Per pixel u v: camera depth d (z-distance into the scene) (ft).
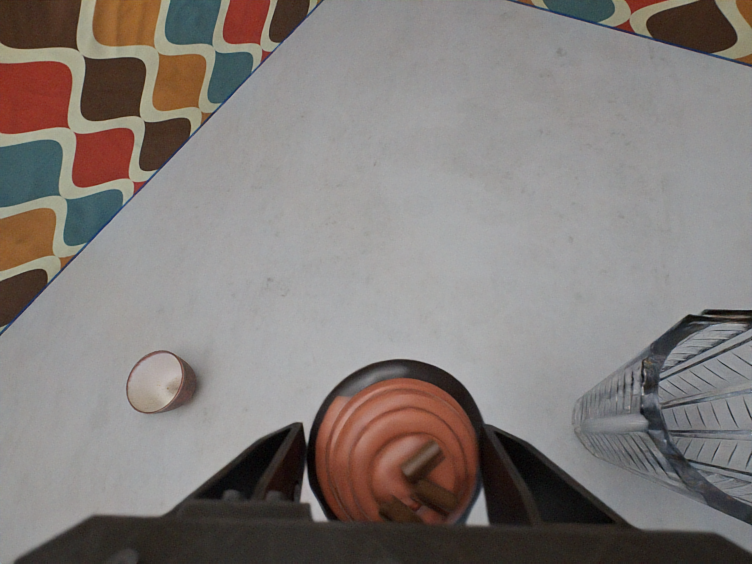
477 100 2.046
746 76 1.822
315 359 1.686
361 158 2.040
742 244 1.551
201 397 1.713
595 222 1.691
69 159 1.867
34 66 1.592
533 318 1.588
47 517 1.638
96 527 0.201
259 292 1.855
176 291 1.939
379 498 0.354
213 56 2.172
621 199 1.708
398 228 1.850
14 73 1.555
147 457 1.657
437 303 1.682
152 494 1.597
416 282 1.734
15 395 1.882
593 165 1.792
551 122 1.917
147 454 1.662
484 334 1.599
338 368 1.654
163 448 1.659
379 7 2.450
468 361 1.571
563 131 1.886
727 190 1.641
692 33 1.869
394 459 0.360
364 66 2.283
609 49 2.017
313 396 1.629
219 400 1.694
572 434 1.414
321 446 0.426
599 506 0.310
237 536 0.194
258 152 2.182
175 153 2.291
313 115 2.212
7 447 1.789
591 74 1.980
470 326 1.621
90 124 1.861
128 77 1.887
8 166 1.693
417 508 0.354
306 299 1.798
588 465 1.371
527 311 1.603
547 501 0.358
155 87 2.011
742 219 1.587
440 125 2.029
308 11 2.523
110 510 1.603
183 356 1.801
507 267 1.686
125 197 2.187
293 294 1.819
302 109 2.244
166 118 2.141
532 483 0.370
